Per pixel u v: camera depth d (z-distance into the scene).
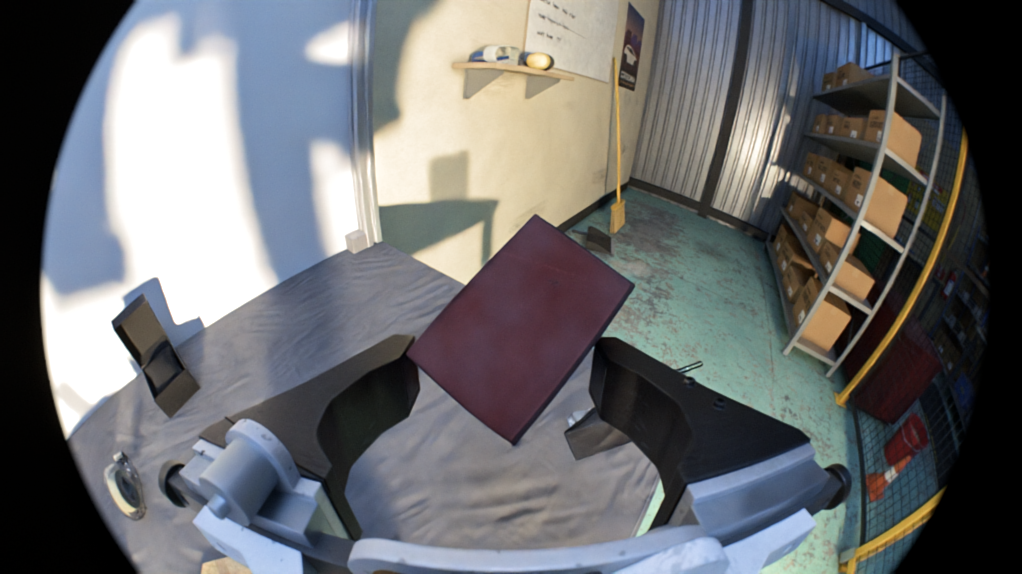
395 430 0.345
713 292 2.012
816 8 1.303
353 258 0.637
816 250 1.563
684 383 0.085
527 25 1.117
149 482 0.156
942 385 0.950
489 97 1.179
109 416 0.176
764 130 2.477
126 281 0.236
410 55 0.792
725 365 1.440
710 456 0.055
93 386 0.163
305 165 0.496
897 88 0.510
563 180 2.103
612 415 0.105
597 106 2.086
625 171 3.402
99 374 0.181
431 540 0.243
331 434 0.070
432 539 0.244
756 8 1.787
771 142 2.487
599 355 0.116
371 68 0.476
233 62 0.278
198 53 0.214
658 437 0.084
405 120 0.912
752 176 2.807
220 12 0.202
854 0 0.852
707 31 2.285
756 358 1.486
